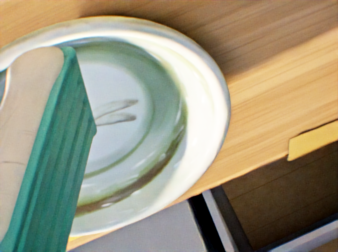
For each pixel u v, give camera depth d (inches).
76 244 11.14
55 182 4.44
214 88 7.90
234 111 9.68
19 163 4.12
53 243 4.43
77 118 4.90
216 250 72.89
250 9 8.24
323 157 66.66
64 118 4.58
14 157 4.15
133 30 6.84
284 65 9.22
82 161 5.08
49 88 4.54
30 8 7.30
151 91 8.39
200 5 7.98
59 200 4.59
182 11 7.97
